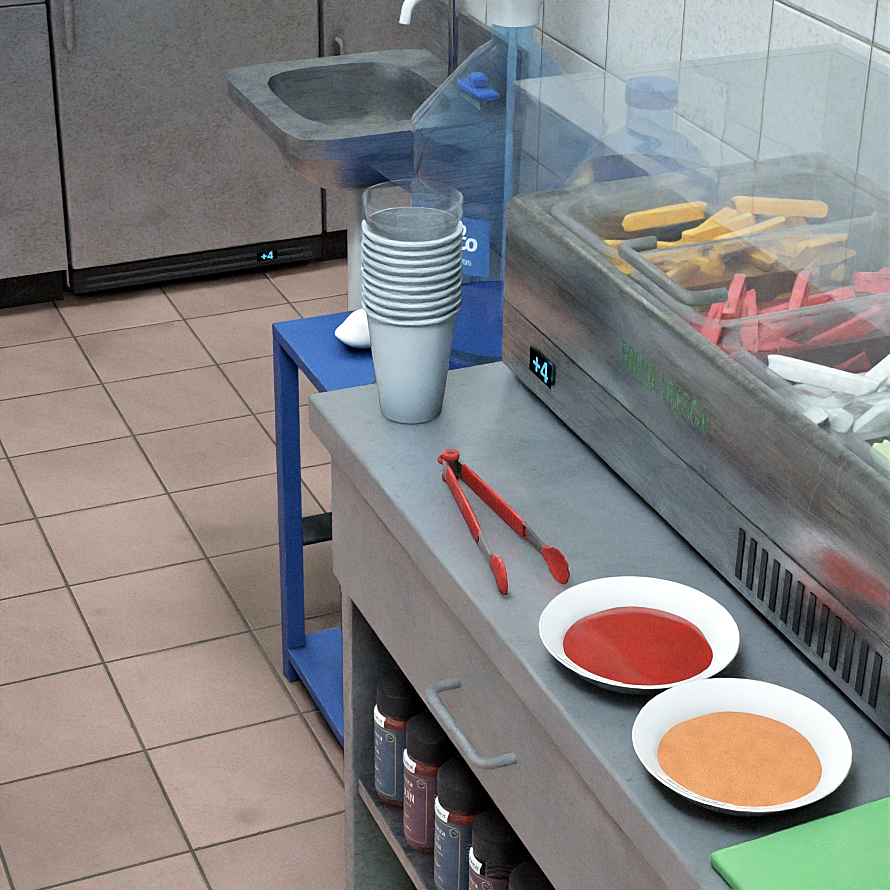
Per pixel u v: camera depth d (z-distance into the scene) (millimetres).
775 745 1441
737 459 1583
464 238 2549
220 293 4422
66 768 2863
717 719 1469
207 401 3936
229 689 3047
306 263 4586
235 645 3156
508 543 1714
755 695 1479
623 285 1731
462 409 1944
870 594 1432
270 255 4465
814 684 1528
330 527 3195
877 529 1408
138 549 3419
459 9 3044
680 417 1662
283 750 2909
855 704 1505
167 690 3042
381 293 1836
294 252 4493
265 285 4467
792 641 1556
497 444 1879
